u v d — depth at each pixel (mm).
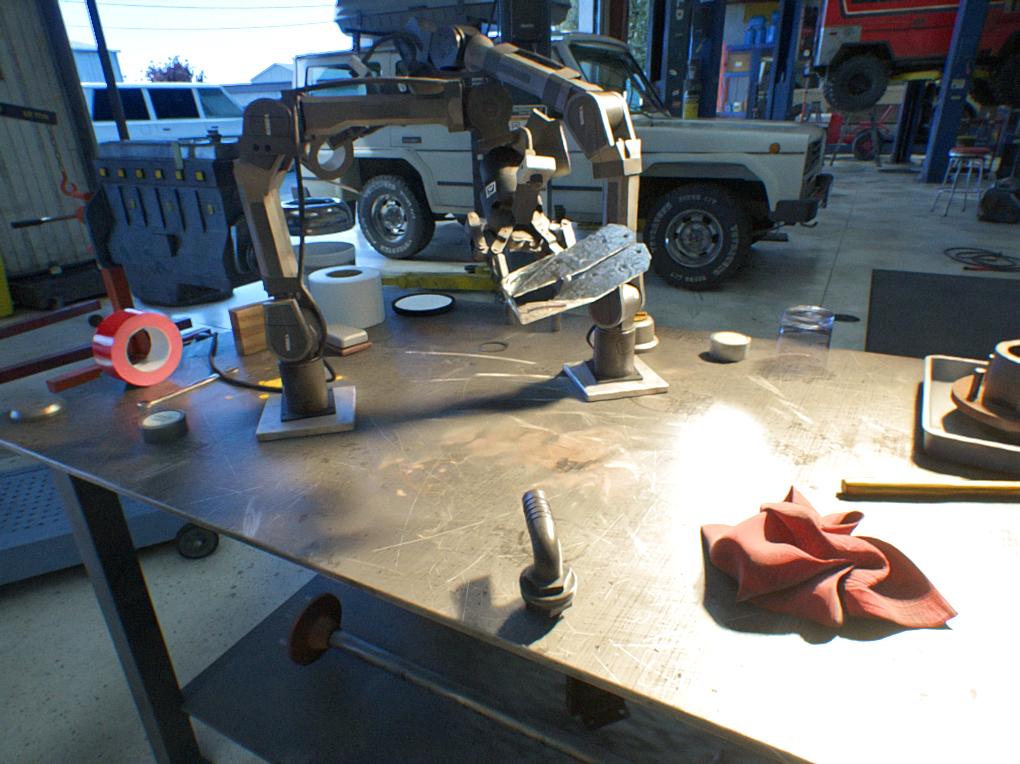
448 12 5142
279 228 860
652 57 6378
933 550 662
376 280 1369
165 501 783
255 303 1255
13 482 2132
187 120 12594
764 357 1161
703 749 1165
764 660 539
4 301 4457
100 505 1069
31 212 4980
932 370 1043
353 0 5515
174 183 2507
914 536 683
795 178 4087
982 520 706
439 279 4752
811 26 10678
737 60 18842
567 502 758
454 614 596
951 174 10602
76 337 4061
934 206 7365
